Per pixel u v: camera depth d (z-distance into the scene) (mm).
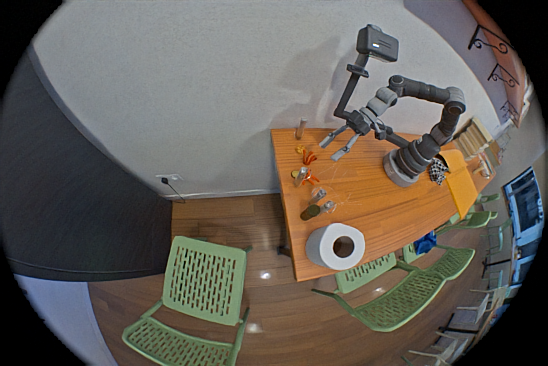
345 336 598
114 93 284
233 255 604
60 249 139
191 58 281
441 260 441
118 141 472
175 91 361
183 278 522
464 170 560
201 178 887
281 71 360
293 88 418
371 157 533
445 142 269
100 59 164
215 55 290
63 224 190
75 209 264
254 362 466
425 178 500
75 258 190
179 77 323
